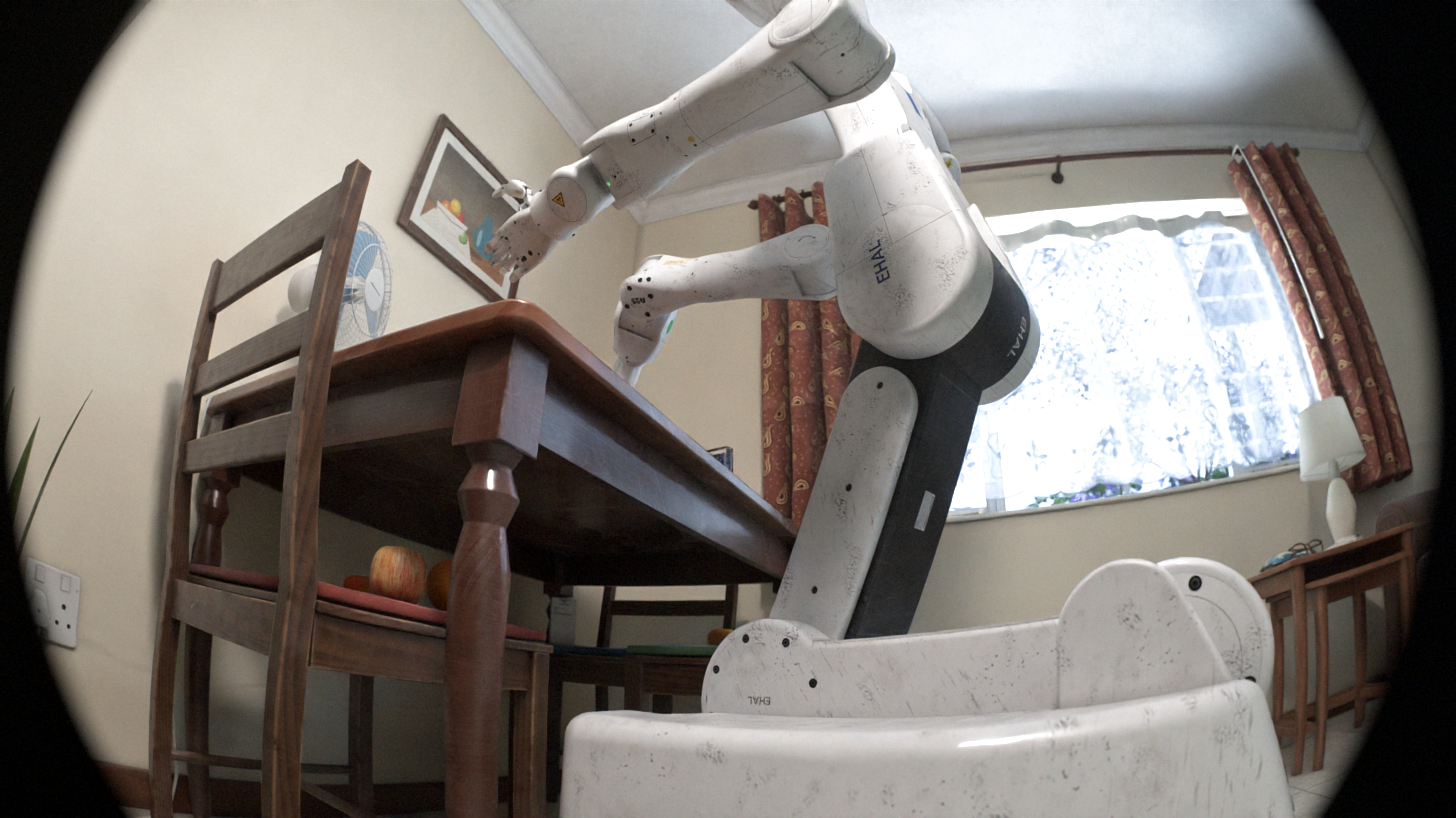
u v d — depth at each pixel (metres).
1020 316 0.617
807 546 0.614
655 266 1.095
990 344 0.597
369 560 1.245
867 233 0.630
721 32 1.894
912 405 0.581
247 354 0.621
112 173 0.652
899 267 0.591
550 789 1.549
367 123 1.304
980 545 1.816
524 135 1.972
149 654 0.680
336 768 0.805
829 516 0.607
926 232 0.579
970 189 2.265
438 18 1.531
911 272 0.579
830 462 0.625
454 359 0.680
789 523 1.425
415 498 1.287
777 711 0.536
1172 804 0.232
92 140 0.590
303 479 0.515
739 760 0.370
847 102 0.552
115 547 0.661
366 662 0.550
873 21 1.810
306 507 0.514
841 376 1.974
